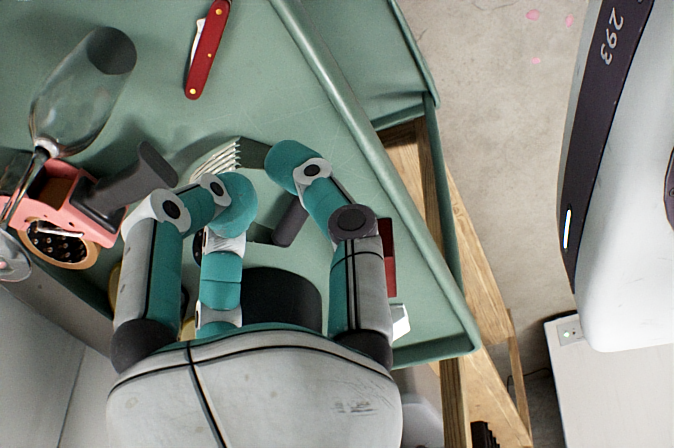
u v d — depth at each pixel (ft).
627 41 0.518
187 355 0.319
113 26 1.183
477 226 5.643
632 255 0.686
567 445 5.829
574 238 0.800
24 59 1.236
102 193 1.470
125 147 1.514
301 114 1.422
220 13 1.134
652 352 5.982
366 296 0.437
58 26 1.166
